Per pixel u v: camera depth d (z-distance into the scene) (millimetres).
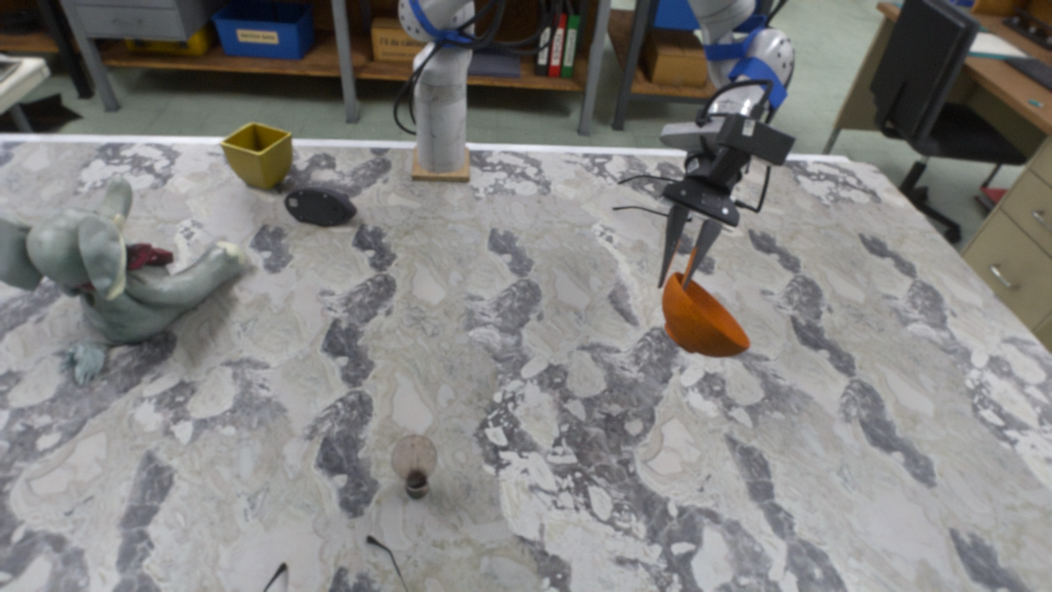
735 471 709
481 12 888
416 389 758
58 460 644
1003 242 1859
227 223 968
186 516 613
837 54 4066
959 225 2442
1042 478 735
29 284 700
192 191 1024
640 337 859
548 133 2867
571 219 1055
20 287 702
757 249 1038
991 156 2124
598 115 3052
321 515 628
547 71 2870
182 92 2876
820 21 4589
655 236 1040
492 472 682
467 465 686
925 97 2030
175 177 1050
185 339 785
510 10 3095
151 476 641
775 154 586
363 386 755
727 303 928
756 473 710
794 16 4619
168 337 785
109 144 1111
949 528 675
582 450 714
